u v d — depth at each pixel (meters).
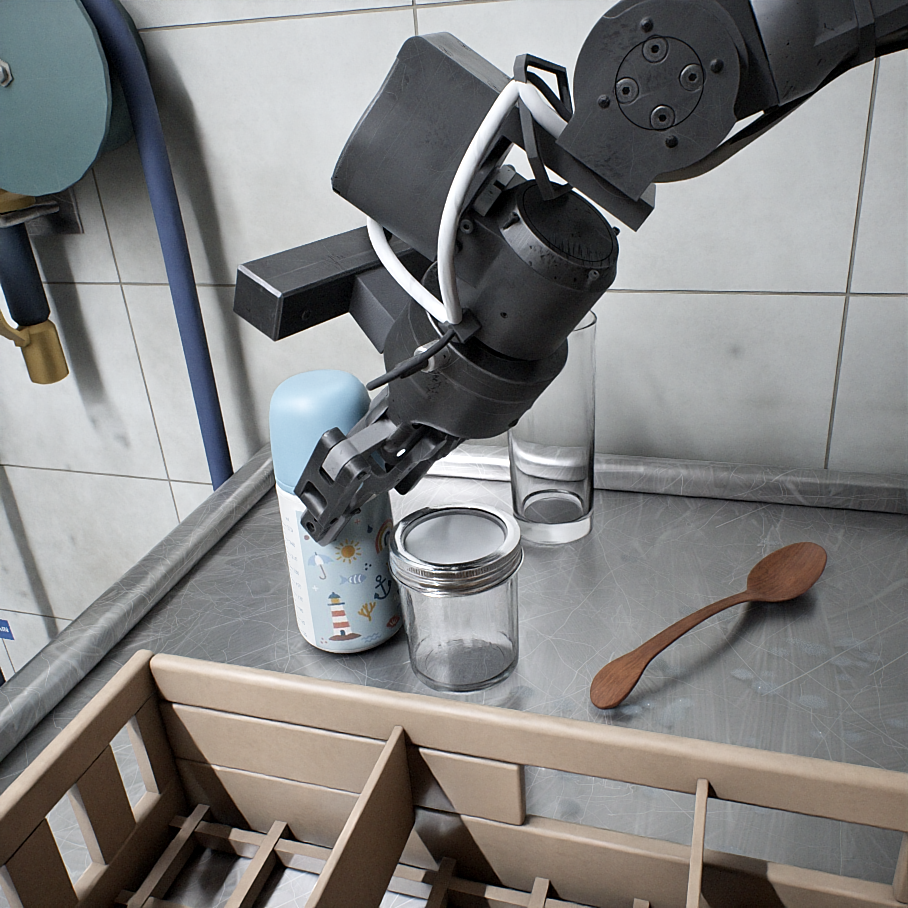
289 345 0.771
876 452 0.659
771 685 0.491
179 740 0.412
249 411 0.816
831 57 0.301
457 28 0.614
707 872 0.348
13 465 0.942
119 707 0.380
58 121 0.648
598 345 0.686
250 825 0.425
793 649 0.517
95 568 0.976
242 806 0.420
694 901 0.283
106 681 0.536
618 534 0.642
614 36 0.296
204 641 0.564
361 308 0.430
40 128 0.656
